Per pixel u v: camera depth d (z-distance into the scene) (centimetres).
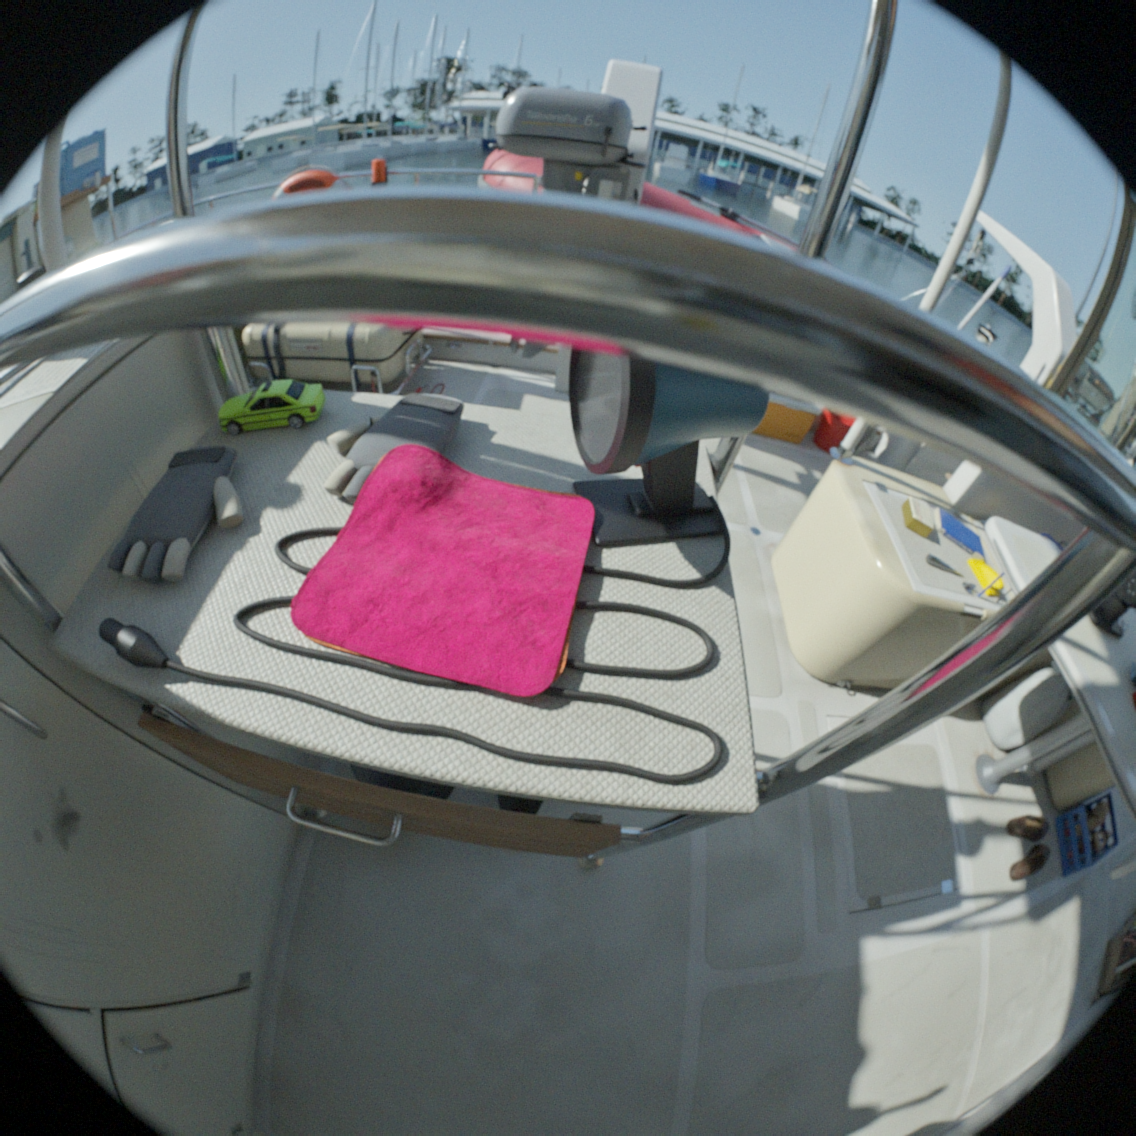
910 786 104.3
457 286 5.7
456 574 31.9
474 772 24.8
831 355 5.8
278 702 25.2
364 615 28.8
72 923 19.8
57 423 23.0
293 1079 46.1
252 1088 40.4
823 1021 65.2
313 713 25.2
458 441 43.3
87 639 24.1
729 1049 62.4
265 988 58.3
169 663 23.8
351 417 44.0
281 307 5.9
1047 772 106.3
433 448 38.5
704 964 75.2
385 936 71.7
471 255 5.3
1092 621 53.1
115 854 30.2
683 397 25.7
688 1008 68.9
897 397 6.1
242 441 39.9
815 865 90.1
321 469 38.5
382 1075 52.3
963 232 60.7
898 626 96.7
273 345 150.0
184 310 5.7
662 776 25.5
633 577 35.0
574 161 104.7
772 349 5.9
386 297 5.9
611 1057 61.3
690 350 6.3
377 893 76.9
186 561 30.2
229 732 57.6
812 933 79.6
